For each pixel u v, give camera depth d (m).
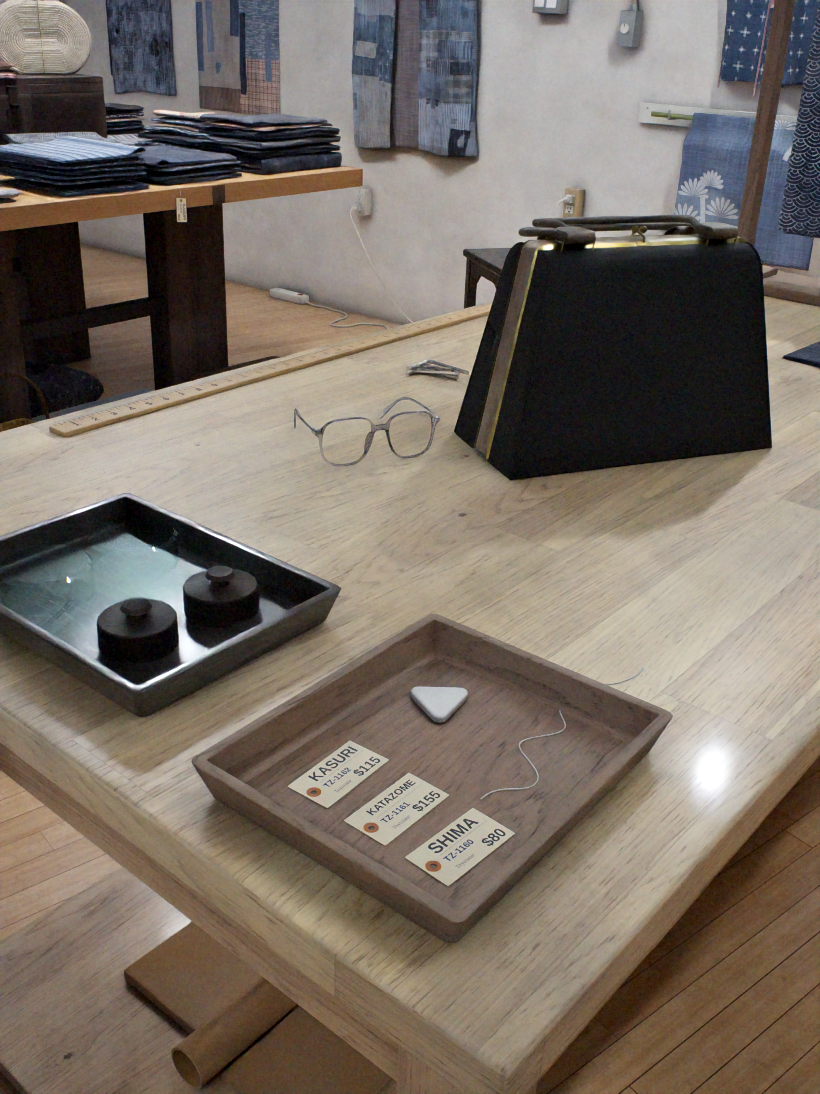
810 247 3.419
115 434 1.202
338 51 4.512
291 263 5.092
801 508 1.088
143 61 5.296
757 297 1.170
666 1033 1.471
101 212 2.680
